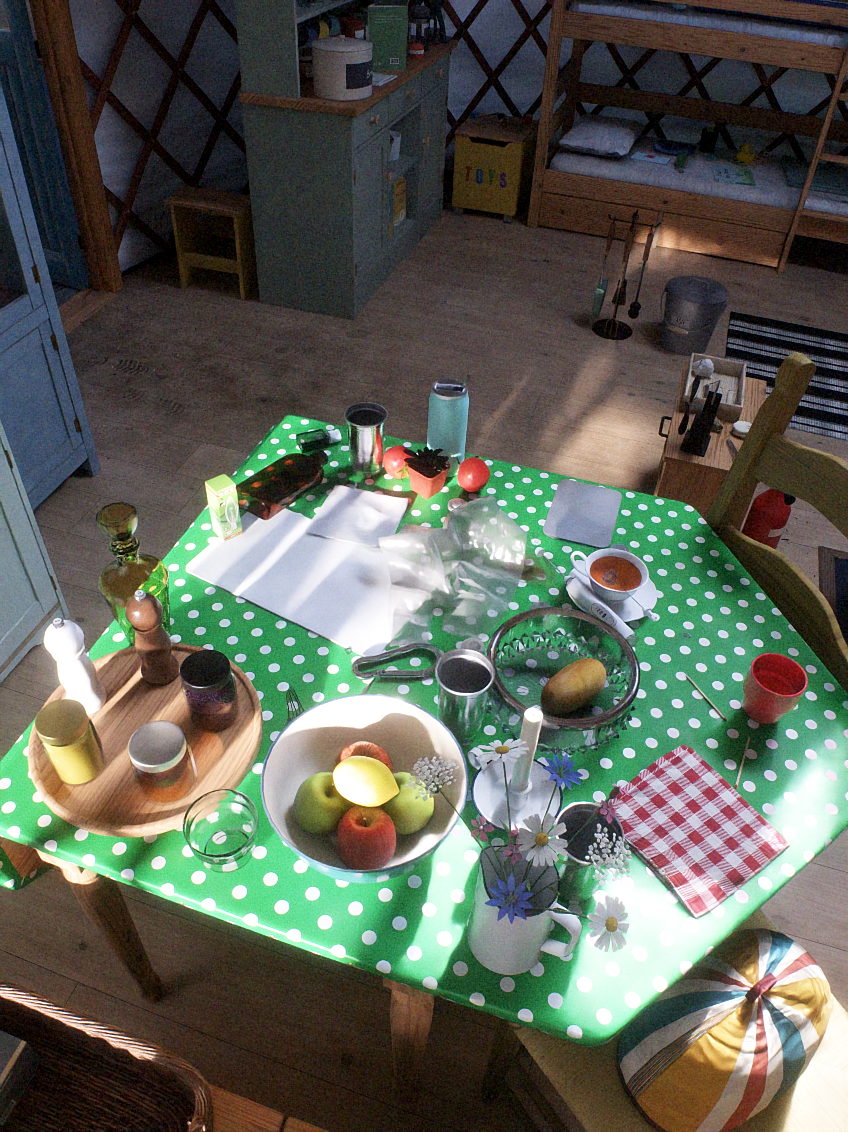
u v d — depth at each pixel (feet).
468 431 10.045
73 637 3.497
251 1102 3.652
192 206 11.499
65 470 8.650
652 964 3.196
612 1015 3.055
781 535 8.112
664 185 13.642
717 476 7.578
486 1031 5.271
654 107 14.951
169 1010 5.280
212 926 5.688
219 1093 3.670
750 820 3.642
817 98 15.950
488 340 11.659
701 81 15.868
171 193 12.820
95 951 5.524
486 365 11.168
